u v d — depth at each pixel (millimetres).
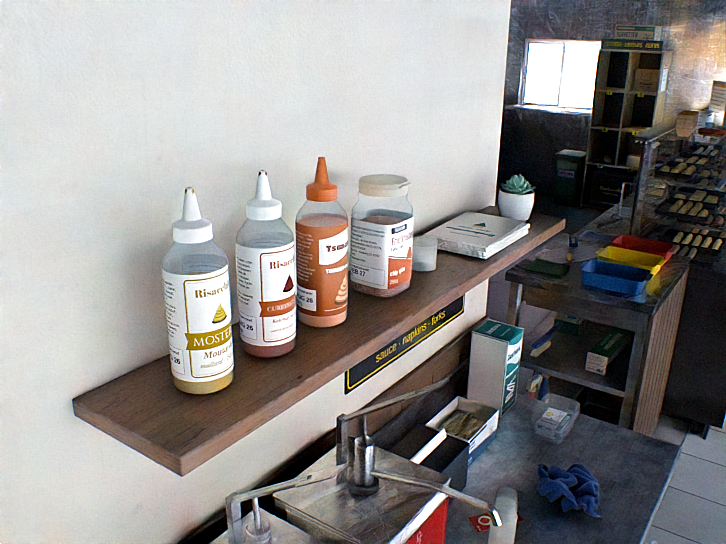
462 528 1317
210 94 881
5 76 658
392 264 1083
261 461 1142
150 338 885
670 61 6690
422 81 1310
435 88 1357
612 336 2905
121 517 907
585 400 3185
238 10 889
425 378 1578
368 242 1081
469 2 1398
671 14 6590
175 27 812
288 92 1003
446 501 1143
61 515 824
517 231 1410
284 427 1176
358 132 1172
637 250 2907
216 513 1072
